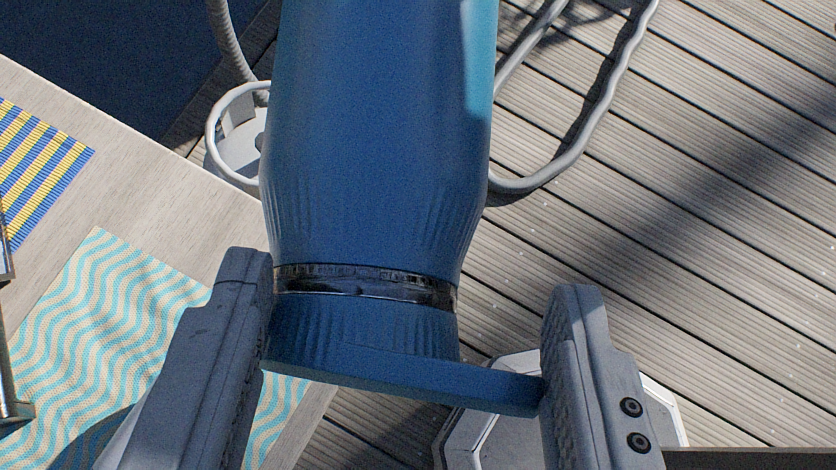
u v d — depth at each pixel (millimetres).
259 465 639
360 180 183
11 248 663
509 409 172
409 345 181
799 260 1756
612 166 1759
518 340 1587
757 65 1921
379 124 185
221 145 1235
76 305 657
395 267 185
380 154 183
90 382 639
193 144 1620
